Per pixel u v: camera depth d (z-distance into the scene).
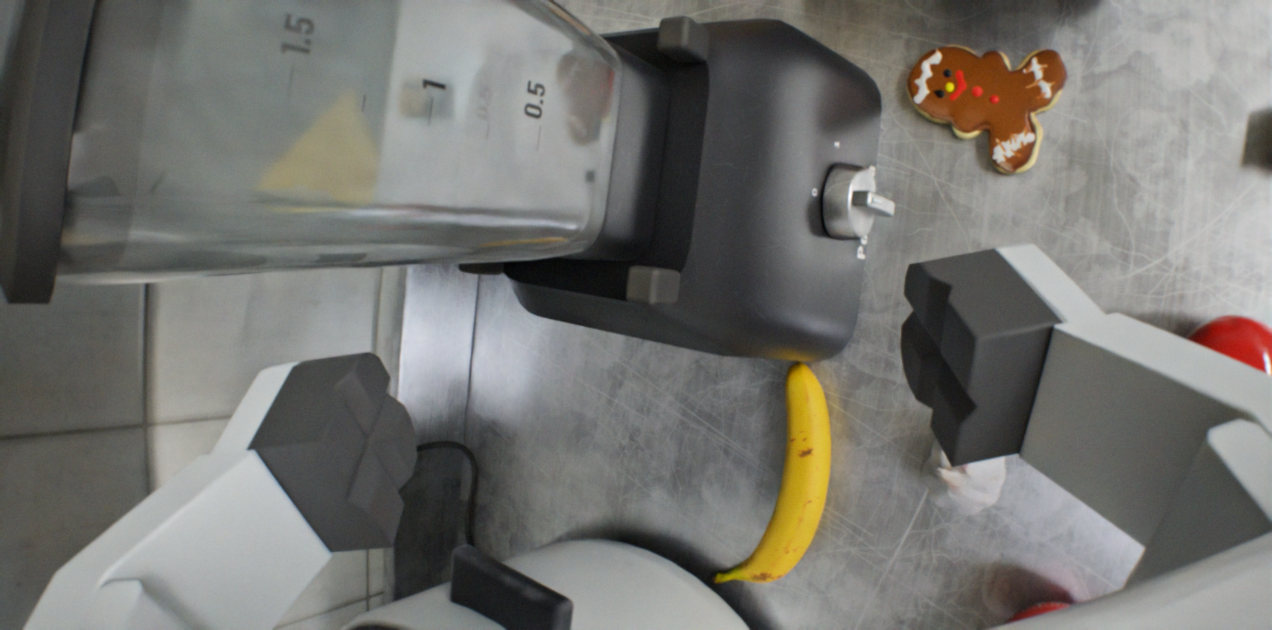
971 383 0.058
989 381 0.058
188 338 0.411
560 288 0.335
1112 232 0.322
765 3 0.448
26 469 0.320
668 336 0.343
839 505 0.419
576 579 0.416
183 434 0.414
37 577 0.325
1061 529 0.336
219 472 0.057
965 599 0.367
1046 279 0.059
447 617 0.350
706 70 0.286
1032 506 0.347
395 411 0.078
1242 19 0.268
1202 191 0.291
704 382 0.479
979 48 0.364
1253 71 0.268
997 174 0.361
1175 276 0.301
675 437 0.493
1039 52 0.336
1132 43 0.309
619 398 0.522
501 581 0.347
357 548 0.069
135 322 0.377
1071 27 0.330
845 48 0.415
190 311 0.410
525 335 0.581
